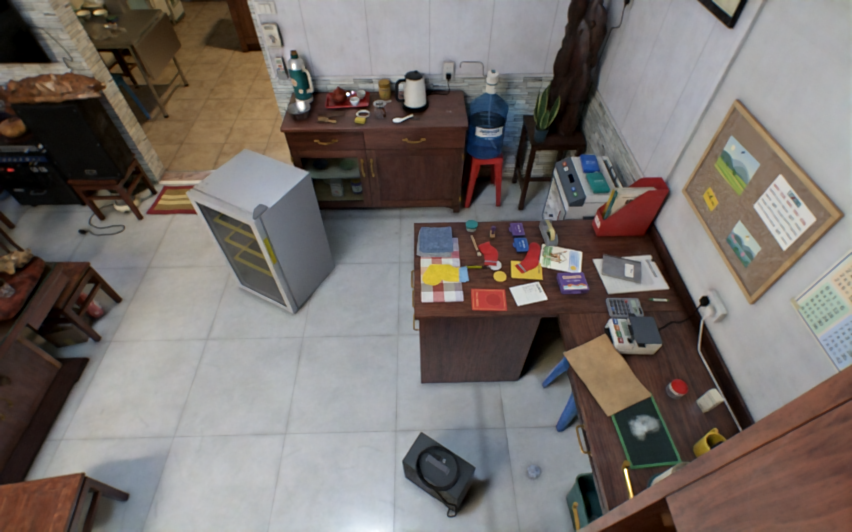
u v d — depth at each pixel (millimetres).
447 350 2228
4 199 3539
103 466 2238
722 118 1722
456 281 2060
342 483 2189
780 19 1438
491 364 2364
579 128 3221
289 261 2561
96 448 2295
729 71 1678
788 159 1399
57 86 2624
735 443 436
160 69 4062
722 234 1719
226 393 2490
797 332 1397
